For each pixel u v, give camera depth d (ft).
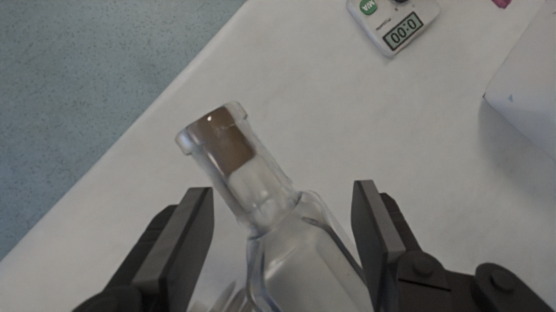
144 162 0.838
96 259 0.813
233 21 0.898
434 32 1.037
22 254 0.779
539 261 1.127
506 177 1.098
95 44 3.276
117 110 3.318
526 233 1.115
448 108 1.047
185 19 3.473
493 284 0.220
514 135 1.106
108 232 0.819
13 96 3.121
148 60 3.387
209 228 0.314
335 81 0.960
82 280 0.807
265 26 0.913
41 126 3.170
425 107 1.028
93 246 0.812
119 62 3.324
